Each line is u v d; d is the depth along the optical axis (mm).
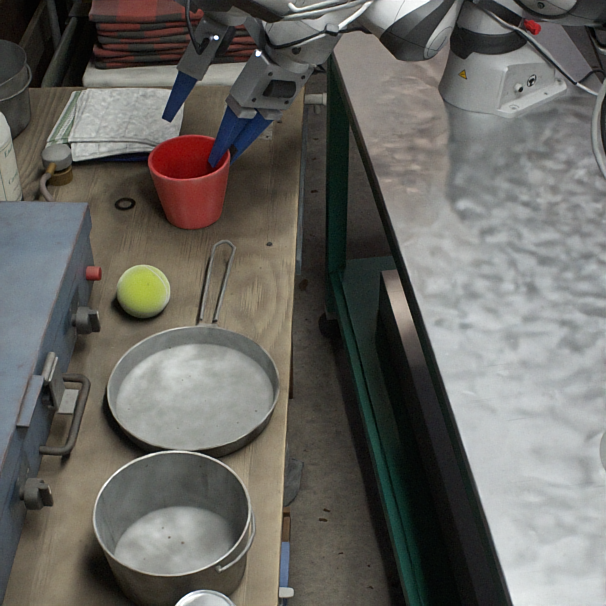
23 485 1083
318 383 2361
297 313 2526
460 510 1713
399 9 1321
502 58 1714
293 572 1999
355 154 3002
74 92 1705
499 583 1137
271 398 1241
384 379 2068
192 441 1198
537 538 1145
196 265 1424
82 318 1257
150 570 1070
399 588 1971
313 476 2171
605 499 1182
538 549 1134
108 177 1571
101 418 1225
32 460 1122
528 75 1766
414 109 1775
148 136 1578
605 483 1199
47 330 1161
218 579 1001
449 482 1756
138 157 1587
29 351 1128
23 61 1653
